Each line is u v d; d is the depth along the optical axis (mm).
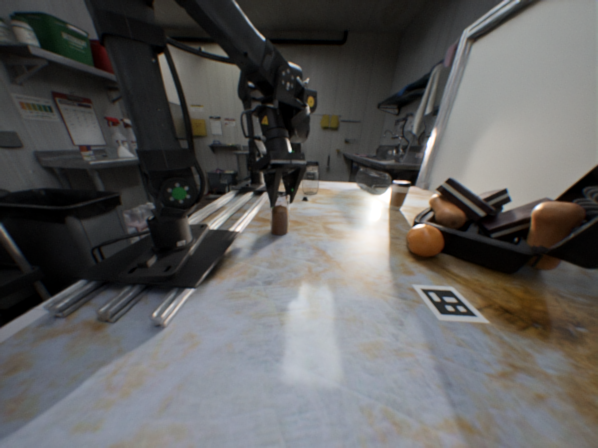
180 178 290
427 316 266
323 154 3740
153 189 278
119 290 286
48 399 166
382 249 436
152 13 223
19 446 140
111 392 172
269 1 2396
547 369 208
